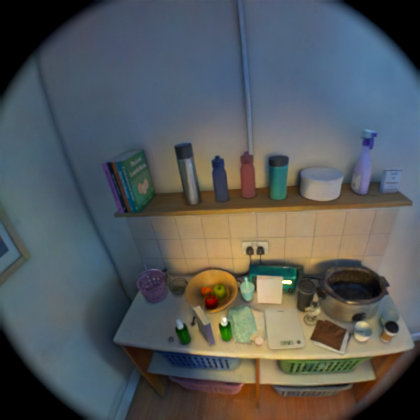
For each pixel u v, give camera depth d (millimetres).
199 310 974
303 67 781
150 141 1013
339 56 740
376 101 796
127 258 1434
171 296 1287
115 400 1323
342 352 856
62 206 1080
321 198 858
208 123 939
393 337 869
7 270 743
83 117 990
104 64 859
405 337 850
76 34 796
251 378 1219
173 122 956
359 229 1089
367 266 1201
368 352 843
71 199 1144
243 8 704
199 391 1530
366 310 920
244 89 853
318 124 879
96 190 1193
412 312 1370
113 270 1485
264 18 714
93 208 1261
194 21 747
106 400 1233
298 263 1253
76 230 1172
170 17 746
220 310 1163
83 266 1208
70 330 1060
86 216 1256
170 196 1094
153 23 762
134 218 1244
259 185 1052
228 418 1340
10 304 749
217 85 858
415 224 1035
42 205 958
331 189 835
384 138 861
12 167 802
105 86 907
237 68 816
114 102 939
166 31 774
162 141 1006
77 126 1017
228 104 890
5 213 754
